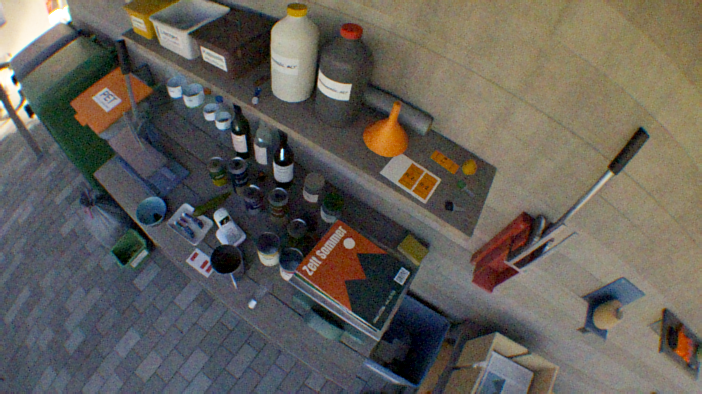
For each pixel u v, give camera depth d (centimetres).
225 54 71.2
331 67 61.3
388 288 86.3
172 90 119.2
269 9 80.2
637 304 71.3
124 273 168.4
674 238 51.2
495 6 50.0
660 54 33.8
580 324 95.3
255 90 78.7
